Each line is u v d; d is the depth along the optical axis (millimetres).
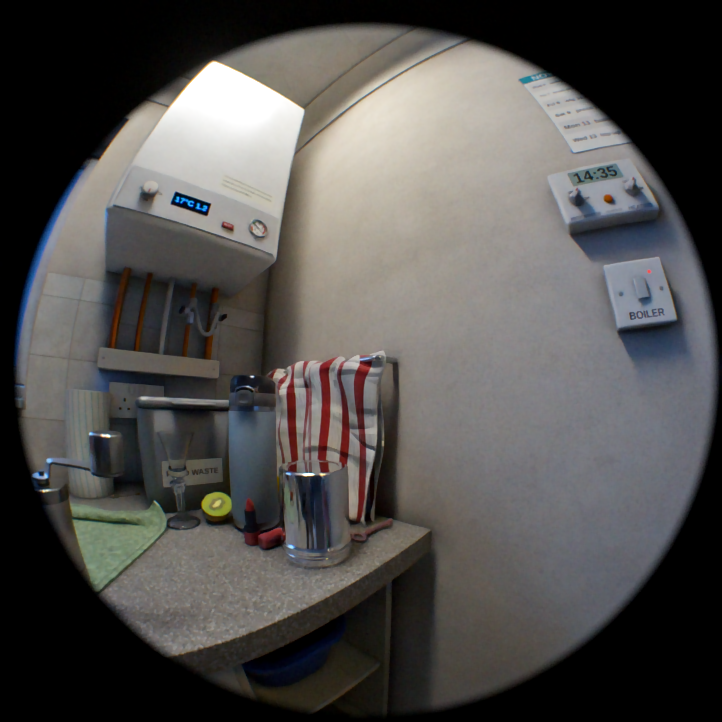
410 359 469
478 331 391
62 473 352
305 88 659
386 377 501
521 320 347
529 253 340
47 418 344
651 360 221
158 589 176
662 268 192
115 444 145
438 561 385
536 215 330
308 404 551
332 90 675
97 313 462
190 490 414
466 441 387
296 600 212
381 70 574
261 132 543
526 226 341
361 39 455
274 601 206
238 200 504
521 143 334
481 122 385
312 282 692
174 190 387
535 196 328
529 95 305
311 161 813
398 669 383
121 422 498
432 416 430
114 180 452
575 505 267
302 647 415
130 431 513
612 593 193
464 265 412
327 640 353
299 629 190
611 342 260
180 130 372
